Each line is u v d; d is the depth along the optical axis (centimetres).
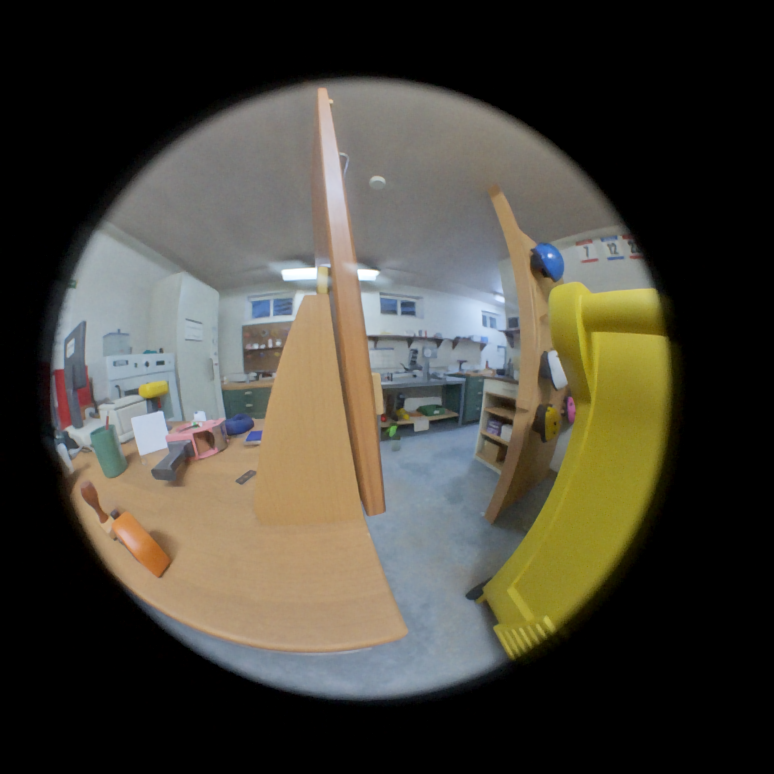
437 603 45.3
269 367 251.2
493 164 33.8
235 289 220.1
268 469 15.4
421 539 91.7
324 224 13.9
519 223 77.0
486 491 124.5
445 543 84.6
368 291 266.9
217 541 12.0
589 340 16.1
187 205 46.5
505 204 52.4
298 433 15.6
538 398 83.0
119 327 54.0
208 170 29.1
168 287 88.3
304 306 14.0
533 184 32.0
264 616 5.7
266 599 7.4
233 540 12.9
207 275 155.9
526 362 74.5
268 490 15.8
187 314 110.2
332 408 15.9
